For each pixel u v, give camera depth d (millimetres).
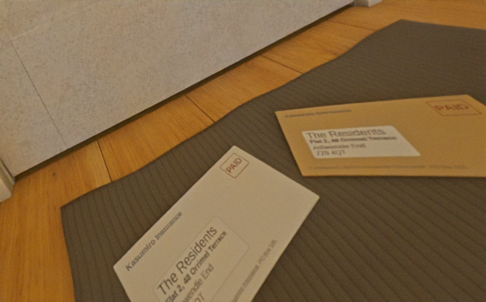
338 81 445
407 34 494
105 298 285
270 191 324
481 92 364
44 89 461
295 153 356
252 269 266
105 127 517
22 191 466
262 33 581
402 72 427
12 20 427
